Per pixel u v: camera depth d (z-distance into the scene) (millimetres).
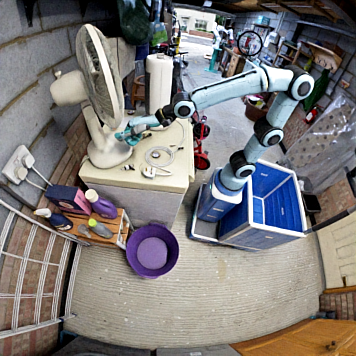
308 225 1489
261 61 2753
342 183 1115
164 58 587
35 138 546
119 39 828
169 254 1225
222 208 984
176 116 495
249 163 707
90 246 1173
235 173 774
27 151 479
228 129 2379
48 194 626
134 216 1046
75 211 768
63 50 636
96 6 709
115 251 1185
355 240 838
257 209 1345
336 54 872
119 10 635
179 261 1201
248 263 1221
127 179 645
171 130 866
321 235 1333
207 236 1180
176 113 478
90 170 649
